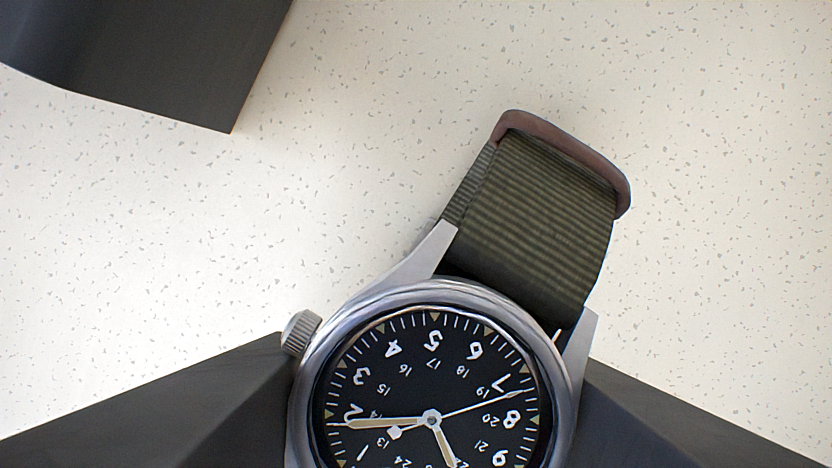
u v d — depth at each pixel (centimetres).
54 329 13.4
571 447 7.0
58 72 6.3
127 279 13.3
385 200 13.1
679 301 13.1
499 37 12.8
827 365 13.1
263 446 6.1
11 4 6.0
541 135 8.3
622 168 12.9
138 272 13.3
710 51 12.7
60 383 13.5
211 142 13.0
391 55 12.8
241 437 5.1
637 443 5.5
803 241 12.9
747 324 13.1
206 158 13.1
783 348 13.1
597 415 6.7
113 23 6.8
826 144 12.7
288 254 13.2
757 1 12.6
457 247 7.3
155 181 13.1
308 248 13.2
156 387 5.4
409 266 7.1
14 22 6.1
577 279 7.5
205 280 13.3
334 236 13.1
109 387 13.5
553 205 7.9
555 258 7.5
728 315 13.1
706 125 12.8
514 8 12.7
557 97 12.8
